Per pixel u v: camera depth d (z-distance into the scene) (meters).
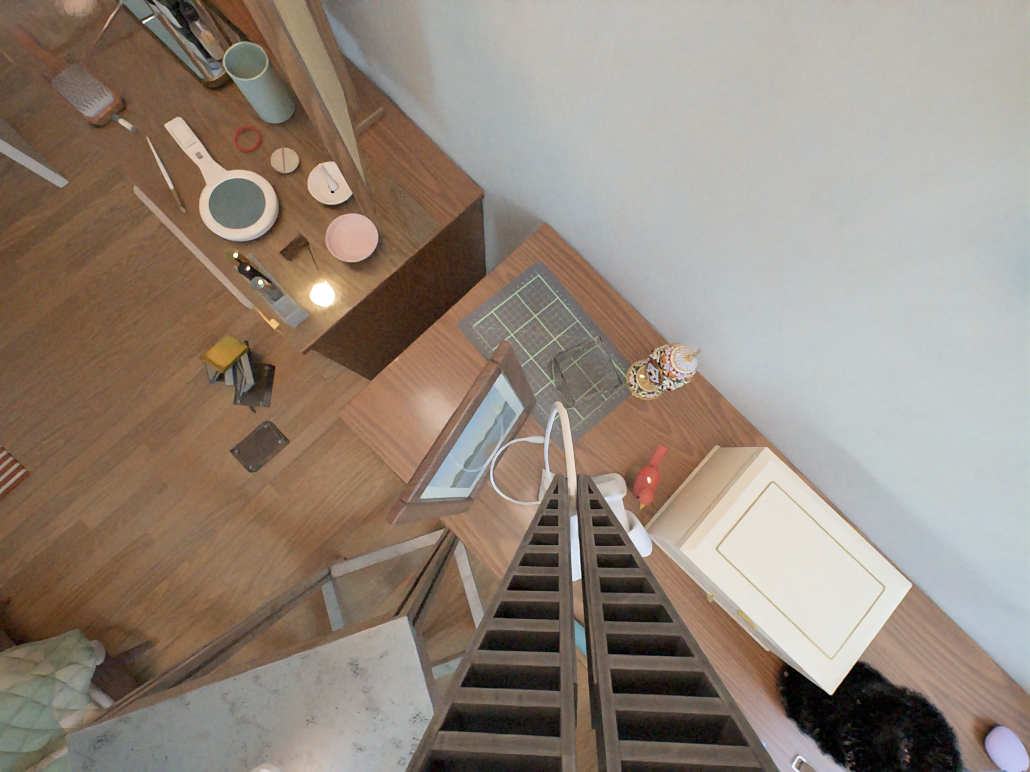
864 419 0.470
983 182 0.248
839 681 0.496
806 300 0.408
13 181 1.428
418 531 1.389
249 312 1.434
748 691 0.611
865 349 0.399
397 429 0.619
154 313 1.411
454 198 0.758
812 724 0.533
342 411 0.617
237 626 0.816
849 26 0.242
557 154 0.529
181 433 1.372
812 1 0.246
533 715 0.092
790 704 0.584
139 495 1.340
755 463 0.521
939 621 0.644
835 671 0.493
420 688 0.549
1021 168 0.232
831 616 0.500
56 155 1.449
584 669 1.375
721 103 0.329
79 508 1.323
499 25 0.441
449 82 0.590
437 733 0.086
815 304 0.404
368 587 1.357
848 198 0.311
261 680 0.537
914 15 0.220
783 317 0.447
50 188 1.435
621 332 0.662
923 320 0.337
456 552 1.257
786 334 0.463
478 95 0.562
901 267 0.319
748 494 0.511
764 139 0.325
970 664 0.640
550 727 0.094
